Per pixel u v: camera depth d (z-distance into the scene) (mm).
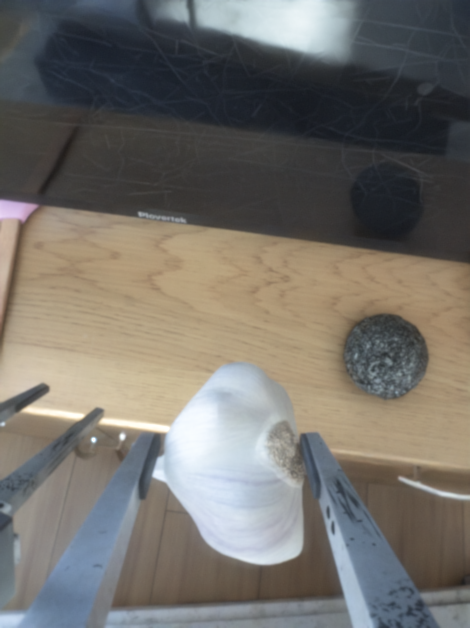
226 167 390
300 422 465
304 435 172
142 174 412
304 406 471
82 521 888
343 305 516
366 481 845
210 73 307
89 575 102
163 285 515
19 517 884
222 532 149
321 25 267
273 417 169
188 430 158
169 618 715
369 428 466
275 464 158
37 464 277
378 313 515
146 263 524
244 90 316
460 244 447
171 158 388
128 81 321
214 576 864
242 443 158
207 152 377
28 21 287
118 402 463
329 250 542
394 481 788
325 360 491
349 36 271
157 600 844
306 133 345
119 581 852
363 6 254
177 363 482
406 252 474
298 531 158
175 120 349
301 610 728
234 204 436
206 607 724
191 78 313
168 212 463
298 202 421
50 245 527
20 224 529
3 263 503
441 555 895
